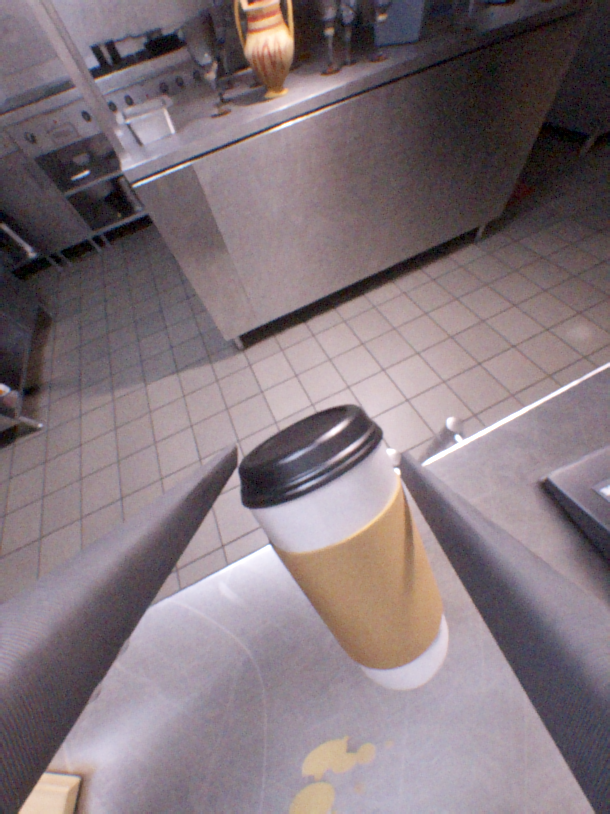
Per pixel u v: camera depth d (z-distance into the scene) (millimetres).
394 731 175
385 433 1197
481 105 1037
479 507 228
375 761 170
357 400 1299
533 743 163
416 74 878
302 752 177
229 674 202
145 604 52
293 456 85
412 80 886
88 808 179
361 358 1410
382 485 92
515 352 1284
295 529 87
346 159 991
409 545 95
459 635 192
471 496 233
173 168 817
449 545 67
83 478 1336
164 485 1247
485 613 53
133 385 1578
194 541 1108
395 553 90
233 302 1264
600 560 199
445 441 383
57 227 2138
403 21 891
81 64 799
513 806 153
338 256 1310
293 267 1253
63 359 1794
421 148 1072
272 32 740
